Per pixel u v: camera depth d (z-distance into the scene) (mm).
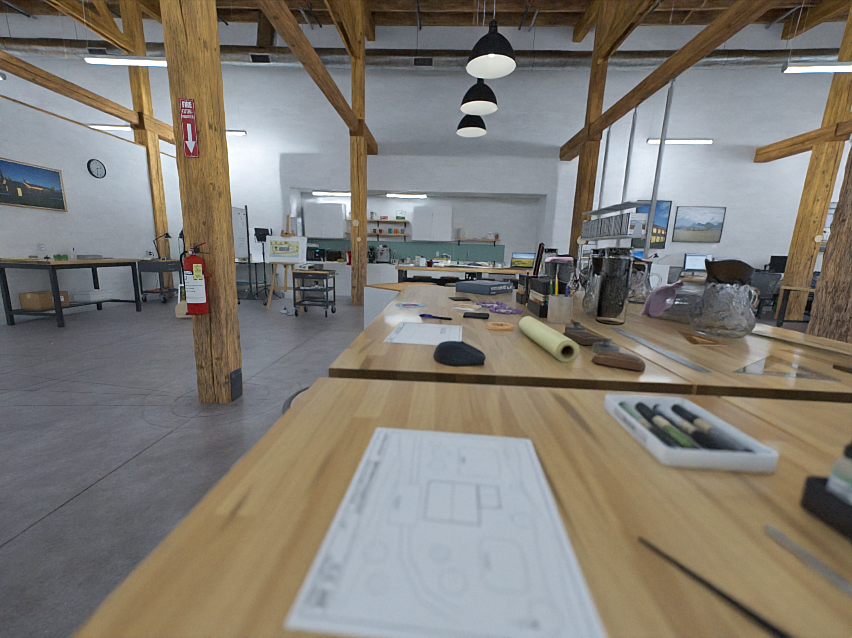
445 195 8419
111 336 4675
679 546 331
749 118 8198
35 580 1356
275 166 8804
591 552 320
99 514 1672
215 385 2786
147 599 268
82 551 1478
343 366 787
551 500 383
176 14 2340
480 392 667
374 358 851
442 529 338
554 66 7535
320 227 8456
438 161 7775
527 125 8403
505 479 415
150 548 1494
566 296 1324
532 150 8493
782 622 269
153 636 244
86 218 6180
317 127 8605
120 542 1521
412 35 8177
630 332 1230
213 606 264
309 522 343
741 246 8684
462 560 306
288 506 363
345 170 7889
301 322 5859
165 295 7734
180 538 322
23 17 8474
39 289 5518
